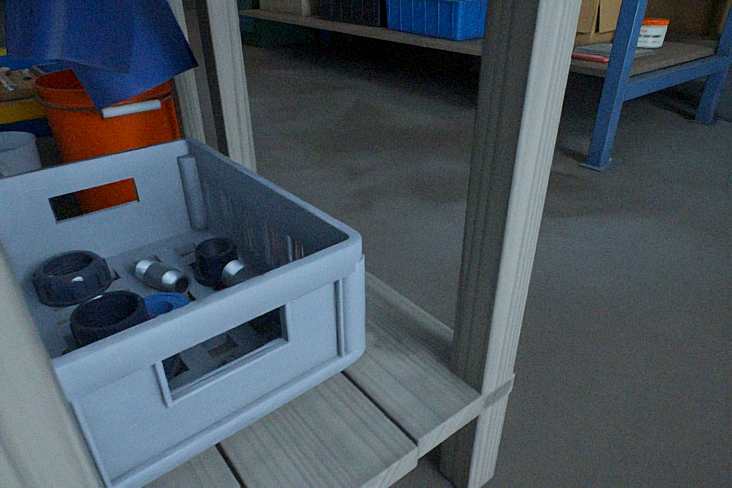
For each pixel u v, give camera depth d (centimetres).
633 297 77.7
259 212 51.5
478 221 36.4
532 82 29.7
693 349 67.4
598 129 119.8
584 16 148.5
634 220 99.9
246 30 290.3
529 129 31.3
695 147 136.7
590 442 54.8
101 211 58.1
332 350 42.7
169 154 60.3
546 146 33.3
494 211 34.9
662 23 145.1
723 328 71.1
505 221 34.3
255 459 37.1
